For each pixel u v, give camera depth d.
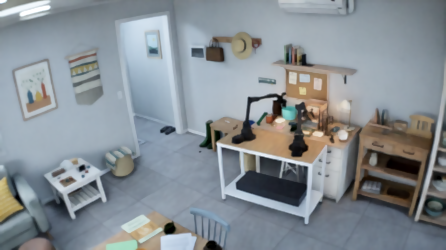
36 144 3.683
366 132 3.241
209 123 5.169
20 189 3.106
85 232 3.349
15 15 2.382
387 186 3.451
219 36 4.631
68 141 4.060
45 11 2.448
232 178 4.280
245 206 3.691
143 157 5.017
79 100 4.091
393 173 3.128
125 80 4.606
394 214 3.171
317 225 3.236
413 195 3.220
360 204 3.451
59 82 3.805
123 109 4.691
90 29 3.994
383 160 3.402
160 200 3.917
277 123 3.968
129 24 5.939
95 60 4.149
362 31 3.267
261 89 4.476
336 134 3.516
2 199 2.881
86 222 3.524
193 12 4.789
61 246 3.101
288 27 3.869
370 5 3.091
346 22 3.355
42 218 3.015
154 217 2.433
